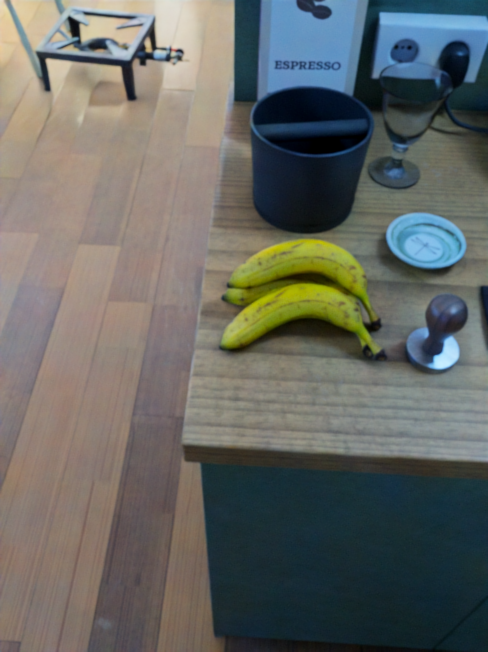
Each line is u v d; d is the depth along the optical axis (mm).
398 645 1252
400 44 906
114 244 2127
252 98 1010
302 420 645
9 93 2704
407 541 837
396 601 1036
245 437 632
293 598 1056
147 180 2344
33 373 1792
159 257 2090
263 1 779
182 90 2735
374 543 849
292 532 836
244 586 1023
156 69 2842
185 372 1800
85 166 2392
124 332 1889
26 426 1684
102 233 2160
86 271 2046
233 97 1013
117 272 2045
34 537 1496
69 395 1747
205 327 720
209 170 2385
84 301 1965
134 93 2672
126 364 1816
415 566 907
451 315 628
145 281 2021
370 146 943
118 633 1366
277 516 798
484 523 778
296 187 759
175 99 2689
